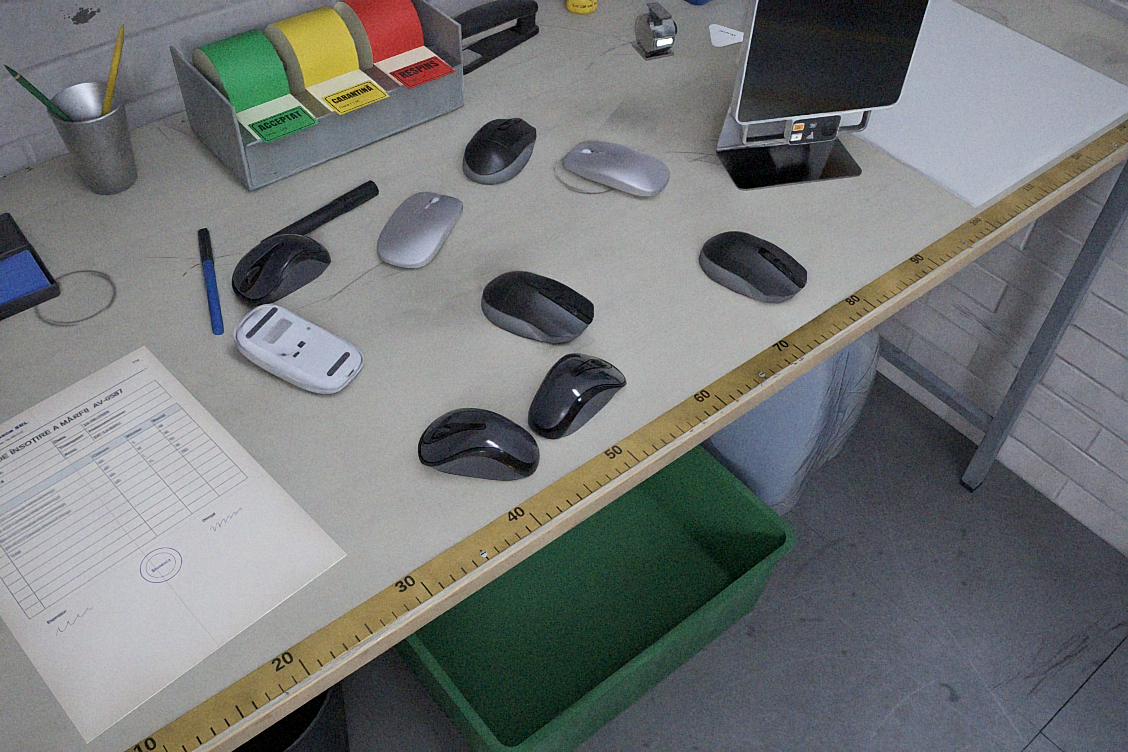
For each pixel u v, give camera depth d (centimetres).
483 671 164.6
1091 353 170.7
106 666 68.0
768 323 93.2
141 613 70.9
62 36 105.4
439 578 73.6
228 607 71.5
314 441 82.1
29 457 79.9
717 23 131.7
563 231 101.4
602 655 167.2
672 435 83.5
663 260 98.8
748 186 107.0
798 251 100.4
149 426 82.5
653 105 117.7
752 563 171.6
